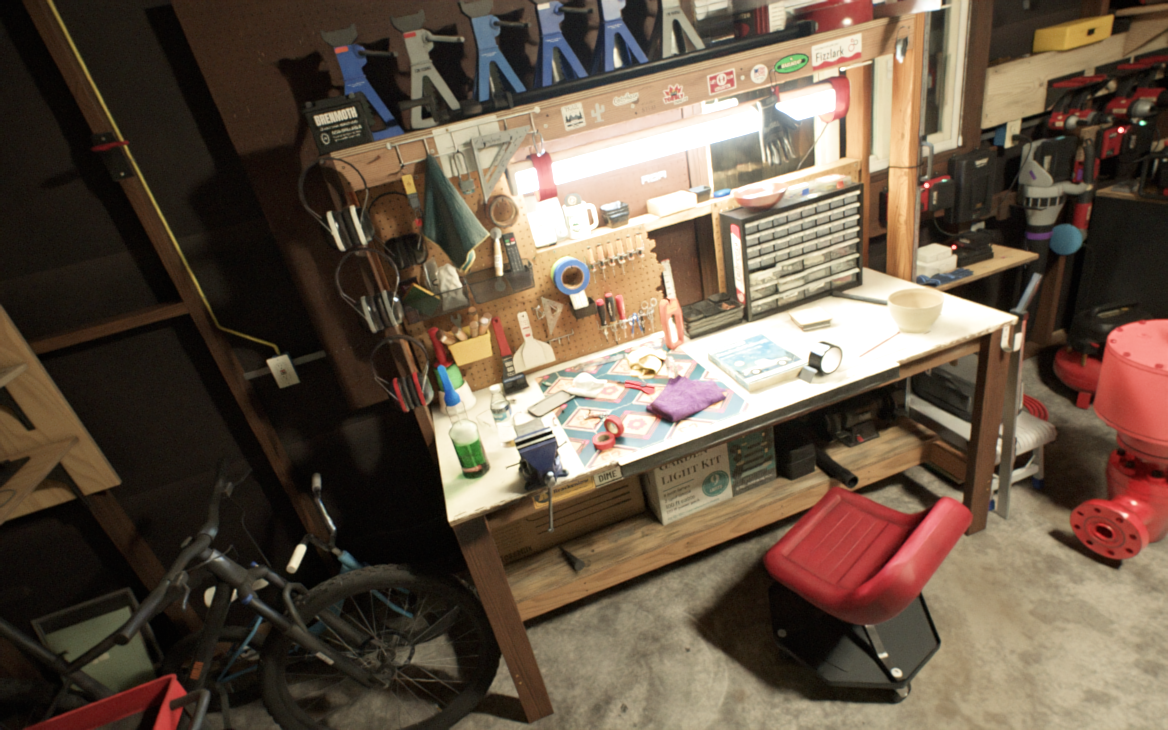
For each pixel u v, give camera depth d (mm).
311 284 2016
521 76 1954
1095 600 1941
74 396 2028
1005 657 1840
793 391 1771
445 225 1686
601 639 2199
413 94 1700
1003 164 2764
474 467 1692
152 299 1982
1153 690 1676
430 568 1789
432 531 2646
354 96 1552
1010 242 2959
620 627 2228
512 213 1952
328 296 2046
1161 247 2682
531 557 2235
